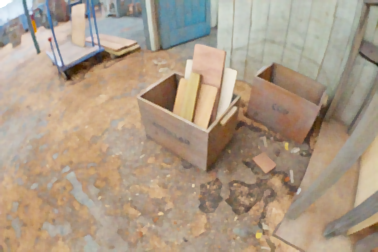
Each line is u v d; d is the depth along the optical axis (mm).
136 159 991
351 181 729
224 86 897
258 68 1329
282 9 935
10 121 1264
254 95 1093
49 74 1916
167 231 710
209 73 896
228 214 762
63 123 1215
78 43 1946
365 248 402
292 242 575
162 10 1740
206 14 2204
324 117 1063
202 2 2055
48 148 1034
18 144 1049
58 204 755
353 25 673
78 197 802
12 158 944
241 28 1220
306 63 1043
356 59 770
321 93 1013
